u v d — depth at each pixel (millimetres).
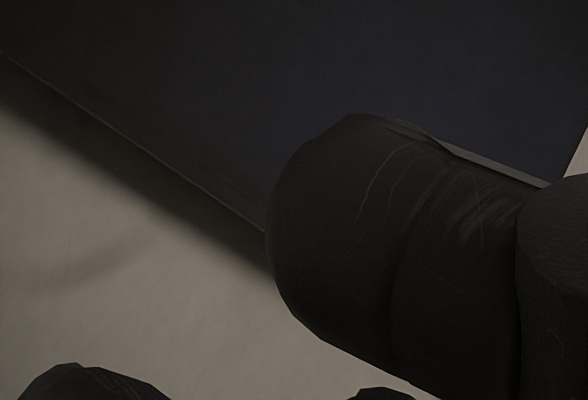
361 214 104
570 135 322
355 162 106
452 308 99
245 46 238
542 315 94
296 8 243
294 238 107
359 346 107
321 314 108
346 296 105
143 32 220
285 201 109
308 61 250
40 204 231
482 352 98
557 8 301
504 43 291
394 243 102
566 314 92
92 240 242
